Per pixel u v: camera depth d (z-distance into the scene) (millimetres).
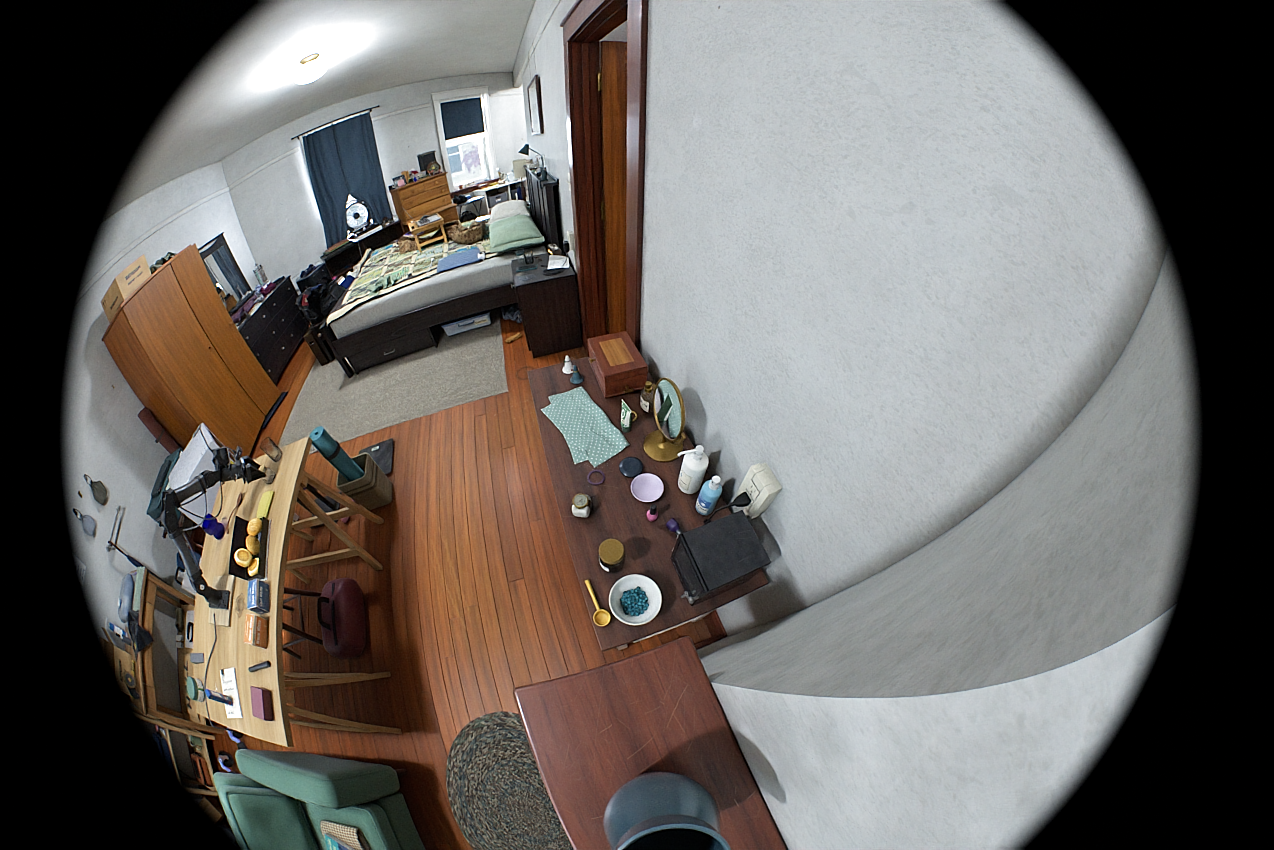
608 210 1592
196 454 751
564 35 819
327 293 2139
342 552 1178
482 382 2249
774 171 379
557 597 1366
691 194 607
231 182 1131
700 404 893
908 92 137
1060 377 122
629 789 165
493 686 1087
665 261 836
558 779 211
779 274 466
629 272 1075
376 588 1298
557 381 1137
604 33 743
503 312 2748
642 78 537
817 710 108
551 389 1111
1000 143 86
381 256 2764
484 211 4529
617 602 666
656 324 1035
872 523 404
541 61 1406
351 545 1189
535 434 1957
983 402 215
